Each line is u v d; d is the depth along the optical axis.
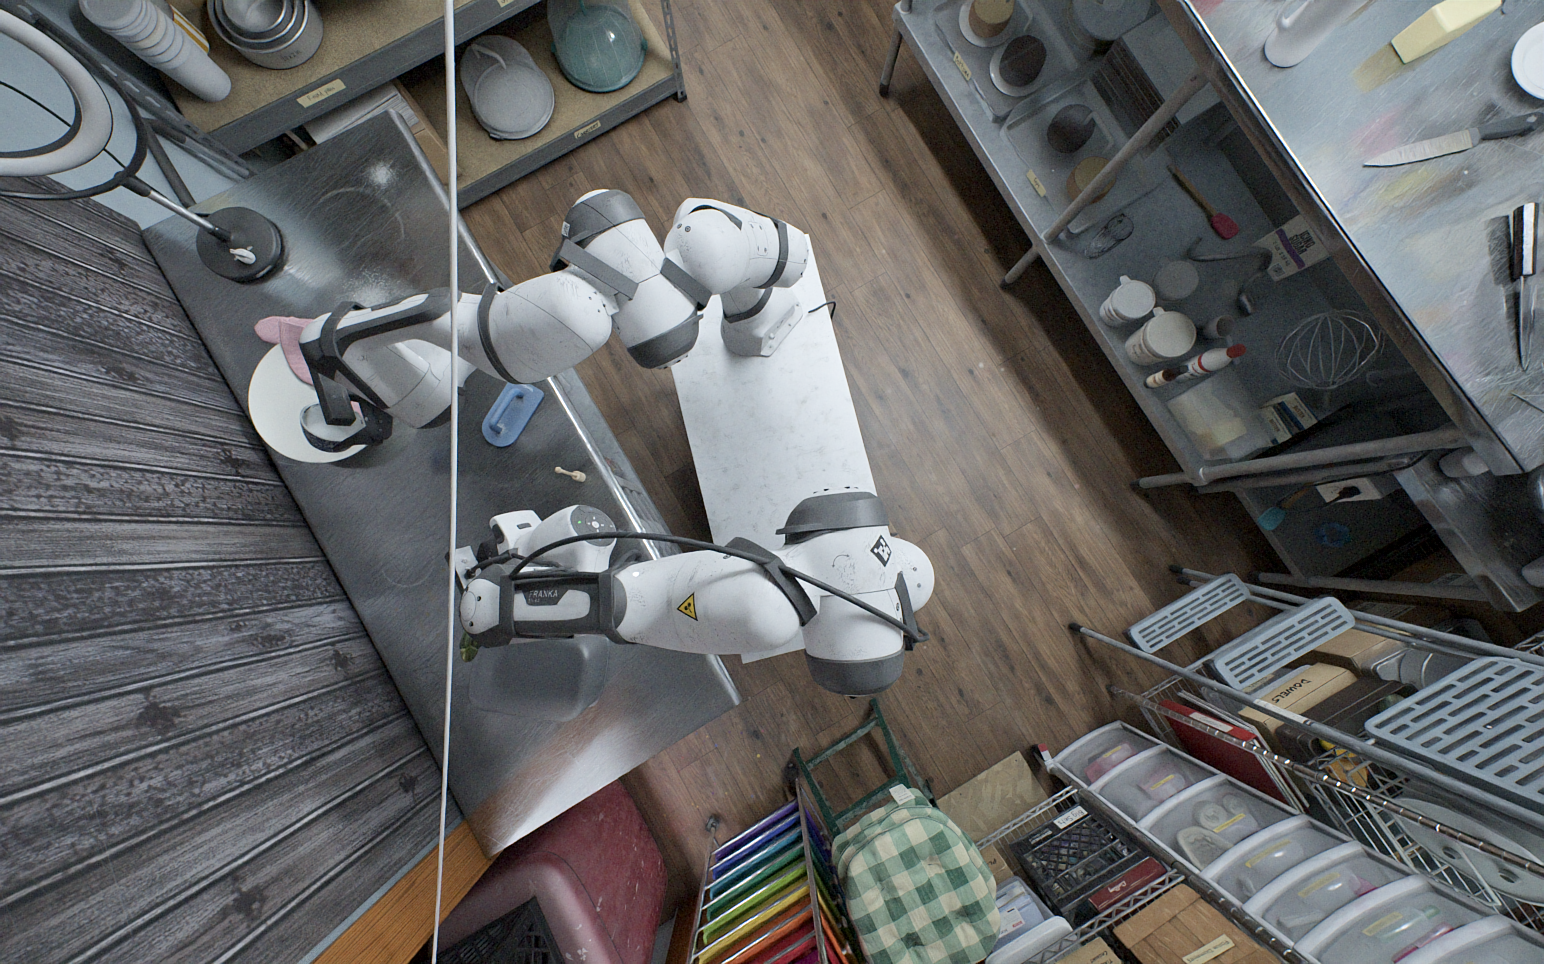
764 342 1.143
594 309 0.555
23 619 0.587
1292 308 1.614
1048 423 1.893
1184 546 1.861
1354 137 0.992
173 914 0.567
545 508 0.977
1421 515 1.674
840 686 0.438
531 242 1.941
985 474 1.879
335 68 1.374
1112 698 1.823
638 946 1.386
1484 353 0.963
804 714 1.818
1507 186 0.985
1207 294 1.617
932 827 1.144
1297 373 1.599
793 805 1.586
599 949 1.244
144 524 0.744
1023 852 1.488
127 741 0.605
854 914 1.120
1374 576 1.854
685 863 1.782
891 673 0.439
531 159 1.867
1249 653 1.325
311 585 0.927
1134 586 1.851
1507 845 0.987
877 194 1.955
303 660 0.837
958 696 1.823
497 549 0.728
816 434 1.164
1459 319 0.967
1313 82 1.000
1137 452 1.885
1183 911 1.118
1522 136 0.991
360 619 0.968
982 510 1.870
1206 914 1.092
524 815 0.938
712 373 1.174
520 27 2.000
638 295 0.579
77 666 0.603
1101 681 1.827
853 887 1.127
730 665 1.830
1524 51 0.988
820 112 1.978
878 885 1.136
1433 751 0.992
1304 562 1.663
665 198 1.954
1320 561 1.663
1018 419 1.894
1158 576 1.853
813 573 0.440
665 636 0.456
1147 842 1.296
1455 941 0.910
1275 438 1.520
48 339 0.774
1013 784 1.796
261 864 0.654
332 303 1.005
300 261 1.011
